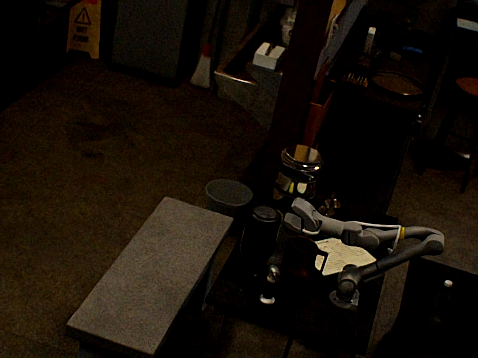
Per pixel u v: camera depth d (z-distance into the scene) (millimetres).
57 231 4602
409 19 5754
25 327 3909
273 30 5883
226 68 4819
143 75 6507
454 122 6473
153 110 6089
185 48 6412
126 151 5501
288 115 4331
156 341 3310
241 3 6533
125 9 6266
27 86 6042
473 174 6136
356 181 4860
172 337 4039
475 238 5379
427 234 3062
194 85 6532
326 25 4078
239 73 5116
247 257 3185
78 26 6600
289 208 3726
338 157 4827
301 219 3118
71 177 5103
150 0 6182
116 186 5111
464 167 6240
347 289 3162
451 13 6122
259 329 4210
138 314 3428
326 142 4808
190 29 6388
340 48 5045
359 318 3190
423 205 5624
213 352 3264
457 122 6466
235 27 6630
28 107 5771
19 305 4031
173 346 3986
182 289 3622
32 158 5207
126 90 6291
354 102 4661
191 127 5970
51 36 6034
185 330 4100
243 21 6591
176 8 6153
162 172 5356
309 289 3289
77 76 6341
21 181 4962
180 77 6523
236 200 4977
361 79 4846
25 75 5743
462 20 6019
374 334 4347
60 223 4671
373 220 3833
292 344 4159
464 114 6425
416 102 4703
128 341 3280
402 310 3789
